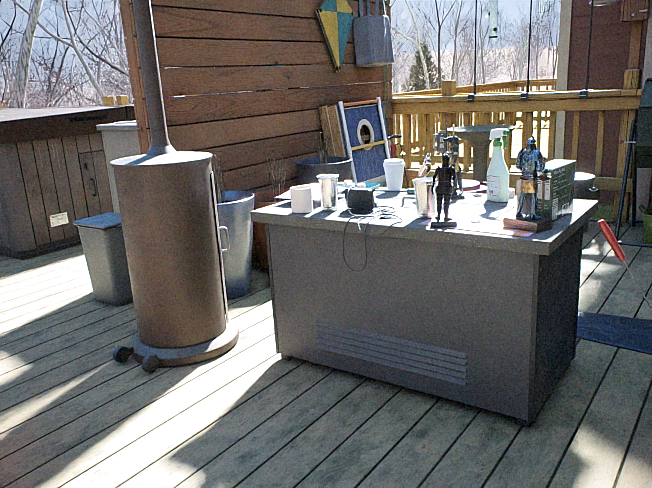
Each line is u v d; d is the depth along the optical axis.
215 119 3.368
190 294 2.409
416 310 2.004
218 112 3.380
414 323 2.022
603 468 1.687
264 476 1.728
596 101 4.106
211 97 3.325
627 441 1.801
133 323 2.911
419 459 1.766
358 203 2.150
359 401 2.096
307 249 2.208
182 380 2.318
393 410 2.029
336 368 2.275
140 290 2.419
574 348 2.244
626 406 1.983
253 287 3.325
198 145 3.286
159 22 2.991
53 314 3.092
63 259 4.098
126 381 2.337
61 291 3.440
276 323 2.394
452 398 2.012
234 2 3.390
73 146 4.334
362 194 2.122
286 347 2.399
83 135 4.388
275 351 2.520
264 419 2.019
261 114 3.676
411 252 1.959
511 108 4.437
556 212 1.858
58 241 4.339
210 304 2.478
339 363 2.259
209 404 2.133
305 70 3.978
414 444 1.838
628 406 1.982
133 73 2.964
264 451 1.844
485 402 1.943
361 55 4.393
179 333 2.434
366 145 4.278
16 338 2.813
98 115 4.416
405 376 2.099
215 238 2.480
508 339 1.841
